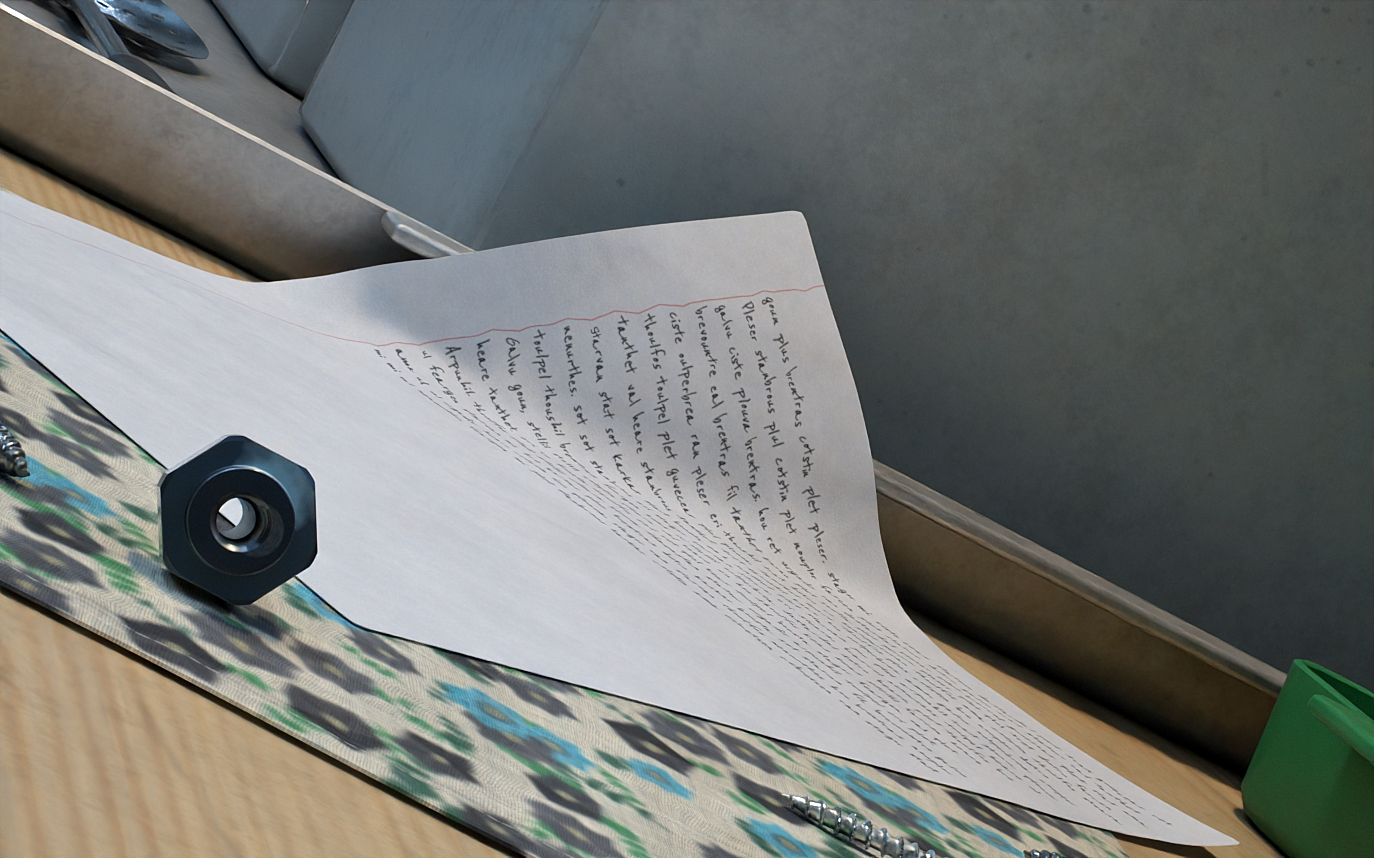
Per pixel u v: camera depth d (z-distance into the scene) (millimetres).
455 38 960
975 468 911
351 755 469
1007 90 880
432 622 566
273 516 498
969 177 885
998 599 873
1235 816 842
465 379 798
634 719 582
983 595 872
